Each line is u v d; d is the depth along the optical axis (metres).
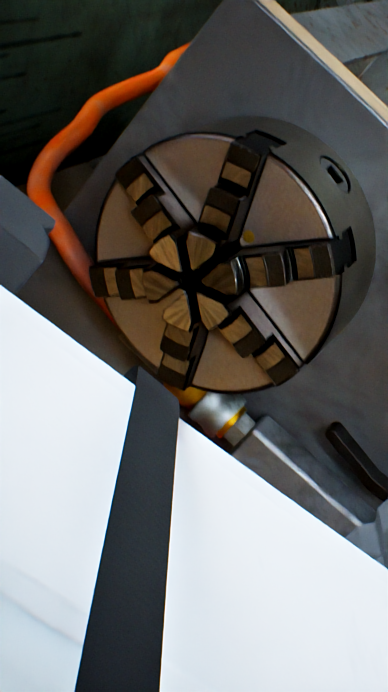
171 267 0.517
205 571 0.096
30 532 0.082
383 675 0.106
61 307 0.642
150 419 0.104
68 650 0.080
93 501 0.091
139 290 0.536
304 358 0.538
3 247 0.139
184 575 0.094
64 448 0.094
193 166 0.527
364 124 0.557
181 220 0.526
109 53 0.943
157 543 0.082
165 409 0.110
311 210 0.515
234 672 0.089
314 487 0.597
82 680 0.058
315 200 0.514
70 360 0.105
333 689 0.098
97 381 0.106
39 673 0.076
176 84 0.581
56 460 0.092
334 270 0.514
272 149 0.519
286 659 0.096
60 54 0.867
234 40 0.565
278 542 0.110
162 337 0.541
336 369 0.599
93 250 0.624
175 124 0.588
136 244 0.548
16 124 0.860
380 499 0.614
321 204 0.515
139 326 0.561
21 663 0.075
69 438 0.096
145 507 0.086
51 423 0.095
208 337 0.550
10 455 0.087
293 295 0.530
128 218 0.545
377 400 0.597
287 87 0.563
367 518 0.604
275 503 0.116
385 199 0.564
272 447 0.598
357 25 0.705
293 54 0.557
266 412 0.620
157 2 0.994
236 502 0.110
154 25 1.002
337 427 0.594
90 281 0.608
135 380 0.120
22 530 0.082
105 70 0.950
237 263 0.512
